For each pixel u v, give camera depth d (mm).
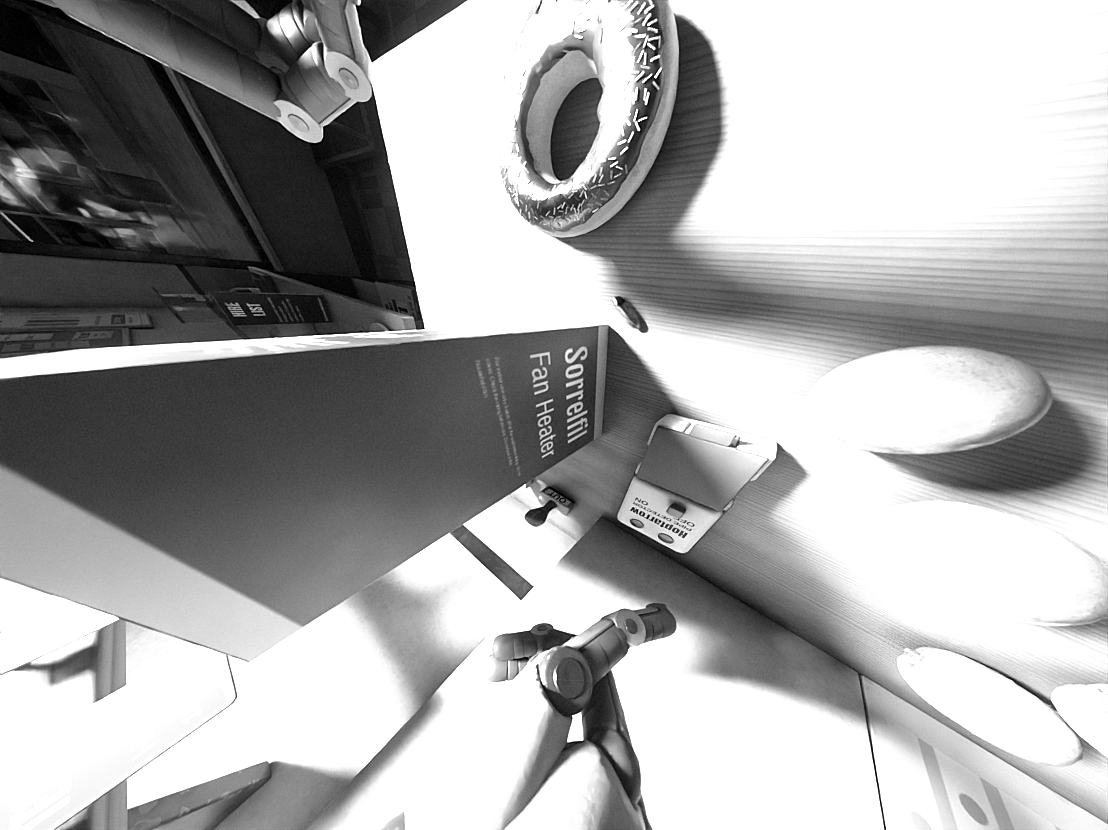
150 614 69
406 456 109
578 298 198
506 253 217
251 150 1321
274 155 1376
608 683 106
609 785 70
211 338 1052
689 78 114
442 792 63
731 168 119
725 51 105
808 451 157
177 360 61
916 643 176
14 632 142
